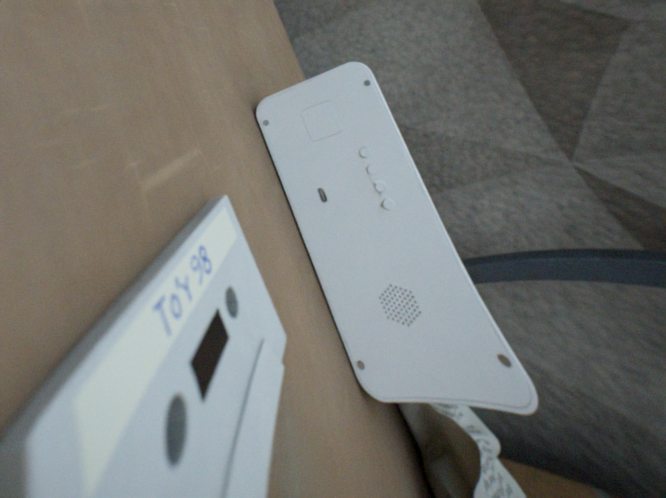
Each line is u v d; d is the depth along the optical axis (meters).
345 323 0.245
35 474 0.073
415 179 0.233
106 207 0.116
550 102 0.528
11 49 0.109
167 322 0.107
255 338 0.143
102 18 0.153
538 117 0.537
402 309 0.236
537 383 0.536
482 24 0.554
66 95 0.120
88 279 0.101
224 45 0.275
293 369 0.179
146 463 0.090
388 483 0.228
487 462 0.334
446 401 0.228
